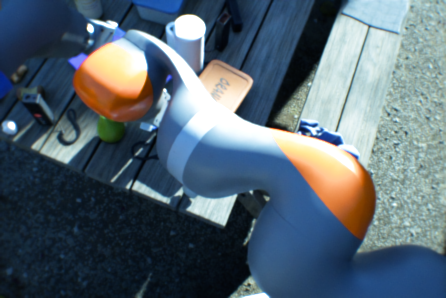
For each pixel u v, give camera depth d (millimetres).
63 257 1656
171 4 1158
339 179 530
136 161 1050
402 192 1874
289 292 545
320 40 2177
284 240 532
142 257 1678
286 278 538
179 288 1643
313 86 1554
